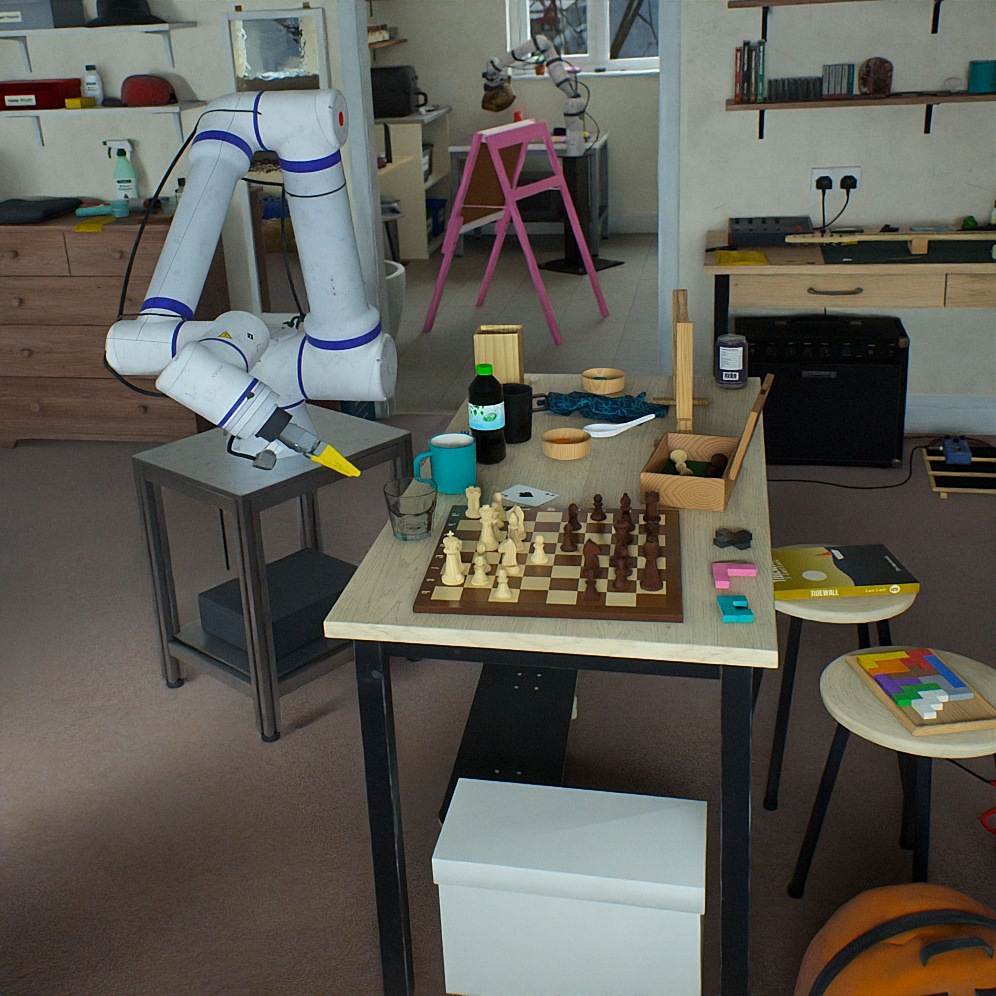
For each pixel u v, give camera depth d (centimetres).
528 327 593.3
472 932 199.0
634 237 788.4
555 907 194.0
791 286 371.2
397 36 796.7
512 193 553.6
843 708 199.1
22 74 464.4
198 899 227.7
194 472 268.2
